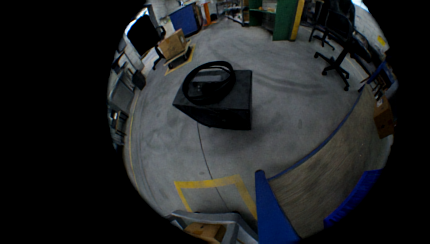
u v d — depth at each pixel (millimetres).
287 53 909
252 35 1184
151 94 641
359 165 156
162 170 295
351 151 216
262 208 87
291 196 173
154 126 461
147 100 598
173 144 421
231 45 999
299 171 221
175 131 469
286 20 817
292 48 991
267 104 582
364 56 277
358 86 736
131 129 366
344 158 209
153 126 460
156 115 515
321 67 825
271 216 58
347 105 575
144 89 701
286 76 712
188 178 322
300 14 708
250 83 286
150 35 440
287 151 436
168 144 413
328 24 463
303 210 124
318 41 1355
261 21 1469
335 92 647
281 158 418
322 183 178
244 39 1094
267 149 446
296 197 167
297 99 602
